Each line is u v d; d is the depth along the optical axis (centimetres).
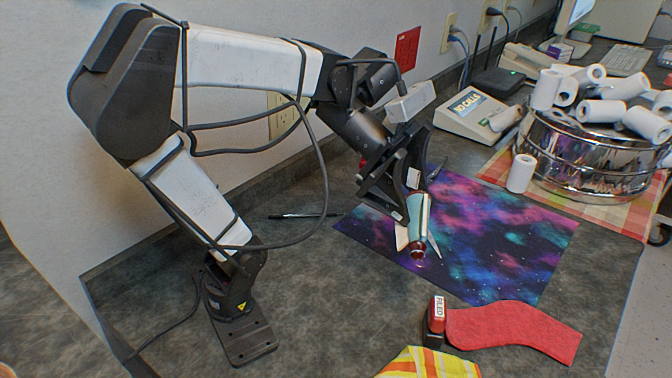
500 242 80.0
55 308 44.2
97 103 35.9
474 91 125.1
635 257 78.3
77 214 58.3
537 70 147.8
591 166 85.7
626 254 78.9
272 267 72.8
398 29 105.3
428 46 122.0
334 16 84.2
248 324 62.2
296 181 93.1
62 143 53.0
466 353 60.8
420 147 59.9
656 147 81.9
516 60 151.0
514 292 70.2
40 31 46.5
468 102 119.4
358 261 74.8
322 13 81.1
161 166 41.8
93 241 61.9
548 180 92.0
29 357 39.7
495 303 67.3
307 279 70.9
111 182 60.4
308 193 90.4
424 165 61.3
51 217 55.6
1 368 29.3
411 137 56.3
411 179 63.1
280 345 60.7
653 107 87.0
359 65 57.9
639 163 84.0
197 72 40.6
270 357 59.2
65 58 49.5
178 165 44.3
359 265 74.0
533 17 194.2
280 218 82.8
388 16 99.4
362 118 57.2
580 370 59.4
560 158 88.5
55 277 59.4
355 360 59.3
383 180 56.9
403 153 52.4
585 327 65.3
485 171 99.9
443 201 89.7
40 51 47.2
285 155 89.6
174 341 60.6
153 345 60.0
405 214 57.8
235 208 80.6
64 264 59.7
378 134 56.8
